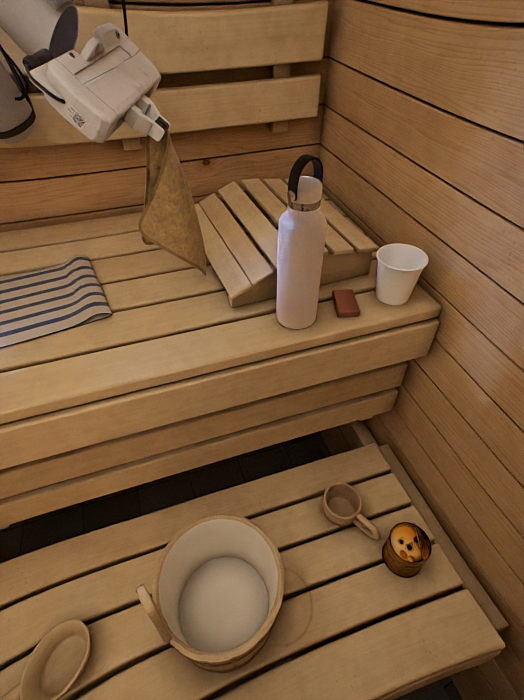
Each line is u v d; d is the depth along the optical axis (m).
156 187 0.612
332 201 1.115
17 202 0.993
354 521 0.937
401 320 0.786
